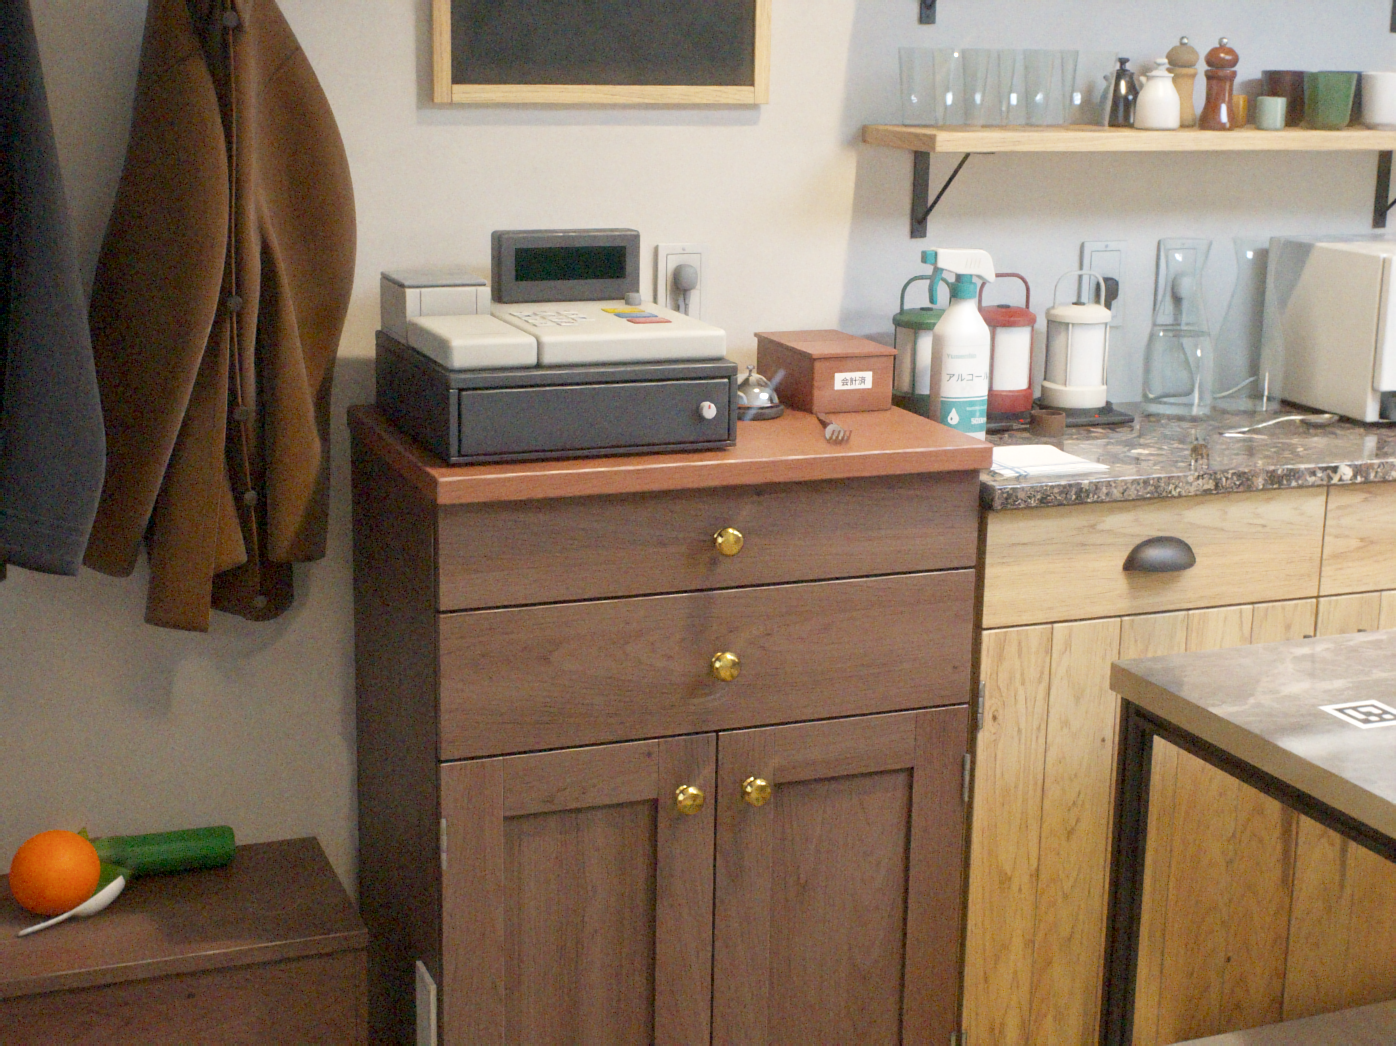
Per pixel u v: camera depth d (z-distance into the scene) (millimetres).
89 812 2600
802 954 2524
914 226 2830
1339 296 2872
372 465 2504
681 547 2340
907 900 2555
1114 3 2873
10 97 2239
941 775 2531
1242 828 2718
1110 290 2933
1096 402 2844
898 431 2497
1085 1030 2696
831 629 2432
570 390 2273
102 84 2419
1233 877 2730
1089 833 2630
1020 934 2626
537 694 2315
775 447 2390
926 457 2405
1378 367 2807
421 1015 2415
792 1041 2546
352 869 2743
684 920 2445
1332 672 2410
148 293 2336
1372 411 2837
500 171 2612
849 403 2610
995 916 2606
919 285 2858
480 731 2300
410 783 2428
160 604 2407
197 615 2404
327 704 2682
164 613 2407
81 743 2577
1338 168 3066
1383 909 2837
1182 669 2411
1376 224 3104
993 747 2550
